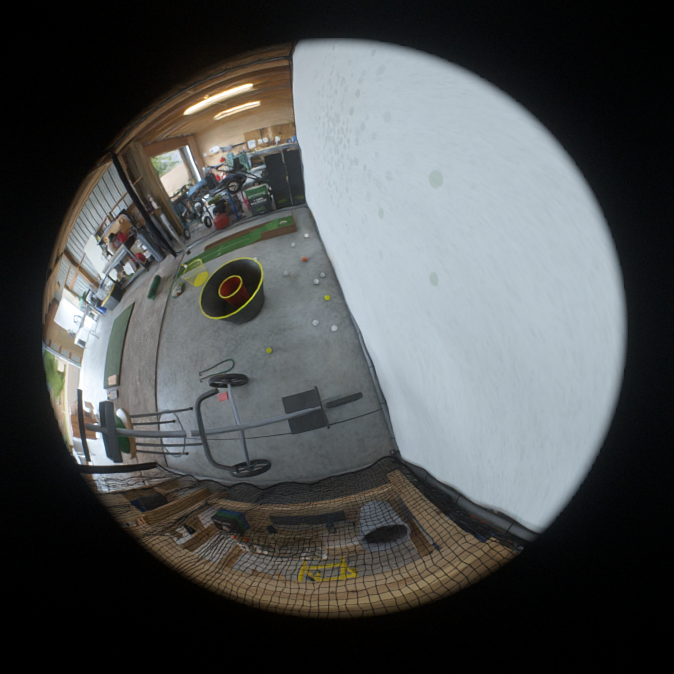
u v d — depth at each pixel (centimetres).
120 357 102.8
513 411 15.9
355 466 82.9
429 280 33.9
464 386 30.7
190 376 105.6
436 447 42.7
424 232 29.2
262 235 162.8
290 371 109.9
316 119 43.7
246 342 118.5
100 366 92.2
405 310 50.2
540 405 9.9
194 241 177.9
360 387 105.2
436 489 34.7
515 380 15.9
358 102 16.4
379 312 72.1
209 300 113.3
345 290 110.5
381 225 44.6
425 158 17.0
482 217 14.5
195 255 172.1
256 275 128.4
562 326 6.6
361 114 20.2
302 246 161.2
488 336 21.3
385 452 86.2
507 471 12.4
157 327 124.6
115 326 125.4
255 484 70.9
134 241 124.2
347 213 67.3
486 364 23.0
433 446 44.7
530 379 12.6
